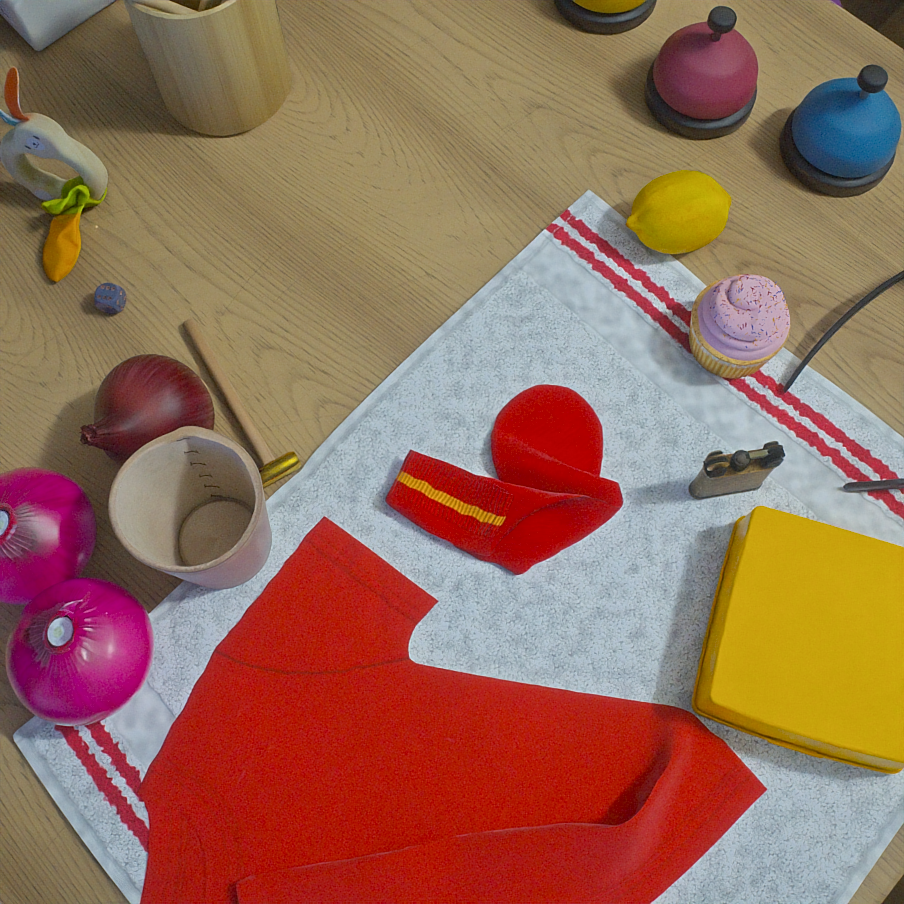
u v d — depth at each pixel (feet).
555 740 1.948
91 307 2.299
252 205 2.384
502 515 2.059
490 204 2.376
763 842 1.887
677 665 1.997
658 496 2.114
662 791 1.857
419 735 1.955
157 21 2.096
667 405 2.182
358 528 2.103
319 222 2.365
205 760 1.943
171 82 2.289
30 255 2.348
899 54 2.511
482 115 2.461
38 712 1.845
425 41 2.539
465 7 2.575
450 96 2.481
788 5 2.567
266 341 2.264
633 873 1.843
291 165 2.420
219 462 1.953
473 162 2.415
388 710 1.971
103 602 1.879
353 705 1.975
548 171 2.404
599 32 2.530
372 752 1.945
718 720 1.935
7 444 2.190
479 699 1.976
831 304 2.277
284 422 2.199
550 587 2.053
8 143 2.198
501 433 2.147
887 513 2.095
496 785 1.922
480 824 1.898
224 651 2.013
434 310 2.284
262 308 2.292
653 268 2.294
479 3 2.578
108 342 2.269
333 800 1.916
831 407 2.176
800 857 1.877
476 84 2.492
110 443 1.931
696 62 2.299
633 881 1.846
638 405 2.183
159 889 1.869
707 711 1.925
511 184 2.393
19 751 1.973
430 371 2.219
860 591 1.909
